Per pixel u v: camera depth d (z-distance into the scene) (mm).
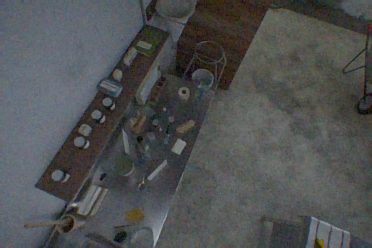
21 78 711
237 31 1986
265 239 2208
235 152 2566
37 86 787
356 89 3076
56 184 994
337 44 3417
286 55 3248
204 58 2511
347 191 2469
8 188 842
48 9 709
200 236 2178
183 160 1602
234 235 2203
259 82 3009
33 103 800
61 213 1345
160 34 1392
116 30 1150
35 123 847
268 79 3041
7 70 654
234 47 2175
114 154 1585
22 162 860
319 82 3082
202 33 2173
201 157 2513
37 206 1072
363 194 2467
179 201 2300
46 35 740
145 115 1730
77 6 824
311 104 2919
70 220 1304
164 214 1443
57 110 942
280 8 3674
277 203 2361
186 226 2206
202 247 2140
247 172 2478
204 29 2116
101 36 1043
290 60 3213
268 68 3122
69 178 1009
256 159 2549
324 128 2782
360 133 2789
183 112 1764
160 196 1488
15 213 936
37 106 824
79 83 1019
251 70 3086
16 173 852
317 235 1473
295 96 2954
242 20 1859
